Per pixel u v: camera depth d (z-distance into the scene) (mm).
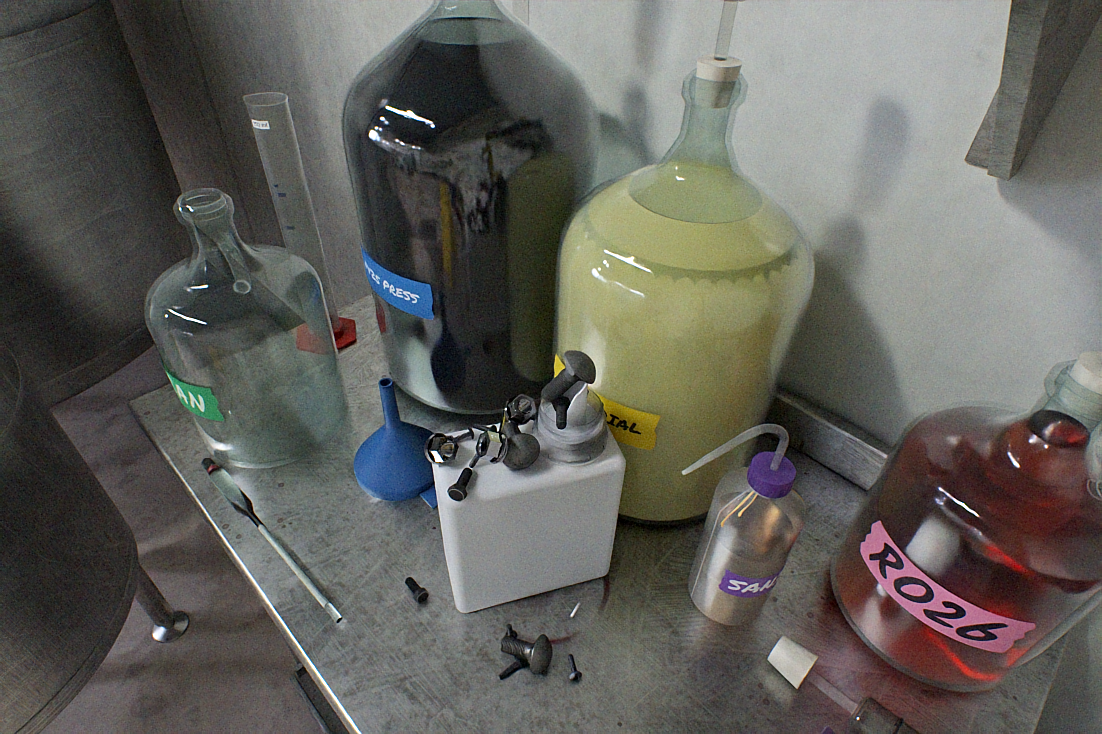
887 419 663
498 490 474
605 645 551
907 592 486
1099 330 496
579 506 513
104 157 1262
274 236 1804
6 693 844
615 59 706
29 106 1099
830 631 566
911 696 525
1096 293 486
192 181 2159
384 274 661
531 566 549
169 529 1552
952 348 583
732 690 525
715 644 554
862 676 536
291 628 555
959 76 487
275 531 631
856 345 651
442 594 584
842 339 659
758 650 551
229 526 634
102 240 1284
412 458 661
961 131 502
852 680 533
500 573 542
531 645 528
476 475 483
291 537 626
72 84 1172
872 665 543
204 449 711
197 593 1426
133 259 1368
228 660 1314
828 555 626
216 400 609
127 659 1310
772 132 614
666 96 680
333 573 597
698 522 652
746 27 587
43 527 860
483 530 495
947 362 592
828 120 571
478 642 550
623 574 604
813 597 591
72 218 1215
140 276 1393
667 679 530
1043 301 514
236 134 1658
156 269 1440
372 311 921
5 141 1077
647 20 656
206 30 1493
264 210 1766
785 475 470
